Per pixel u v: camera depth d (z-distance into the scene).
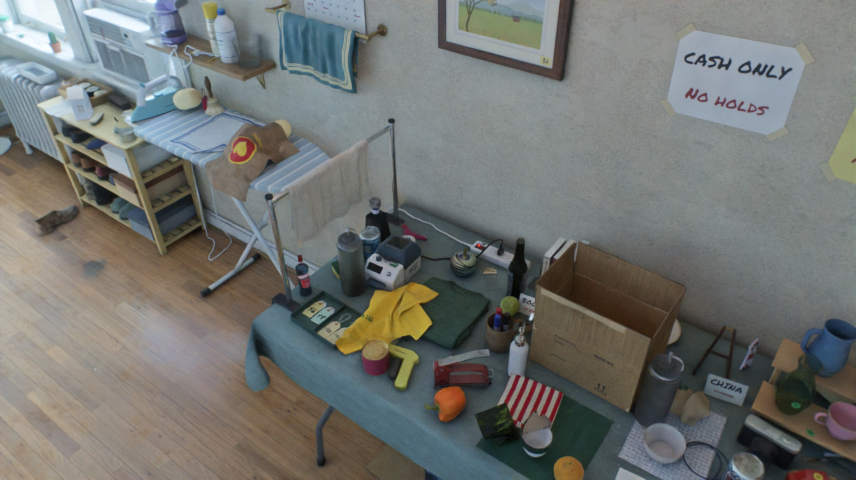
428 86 2.083
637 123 1.708
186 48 2.606
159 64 3.034
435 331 1.847
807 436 1.526
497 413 1.533
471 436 1.614
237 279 3.189
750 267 1.727
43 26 3.737
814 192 1.526
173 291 3.121
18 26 3.843
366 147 2.003
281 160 2.414
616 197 1.869
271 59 2.495
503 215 2.179
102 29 3.096
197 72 2.856
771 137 1.519
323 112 2.472
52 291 3.123
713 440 1.602
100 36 3.124
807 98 1.430
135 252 3.361
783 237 1.629
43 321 2.961
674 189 1.743
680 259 1.847
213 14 2.439
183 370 2.727
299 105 2.539
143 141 3.000
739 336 1.862
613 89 1.699
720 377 1.688
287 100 2.569
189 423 2.514
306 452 2.410
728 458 1.562
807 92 1.424
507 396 1.706
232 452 2.411
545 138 1.912
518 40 1.772
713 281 1.819
